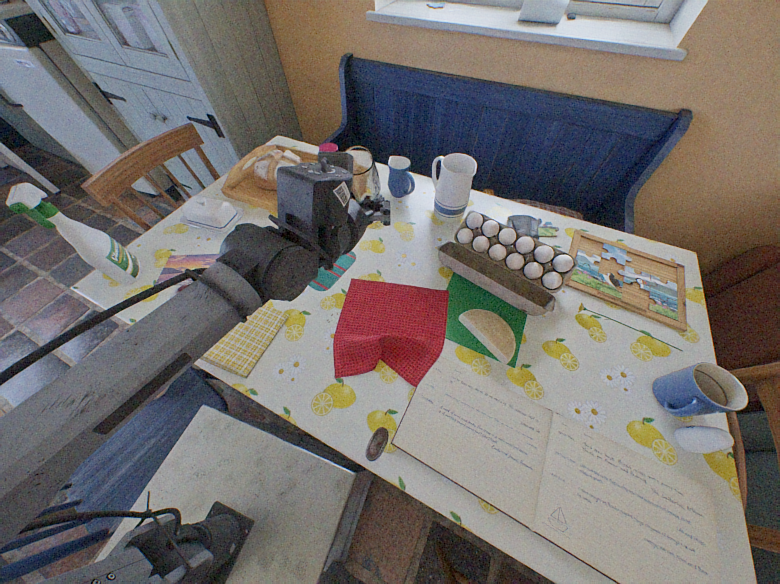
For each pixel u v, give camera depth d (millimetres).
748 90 790
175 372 201
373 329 633
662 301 662
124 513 305
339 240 321
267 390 563
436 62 1078
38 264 1726
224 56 1121
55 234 1873
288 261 244
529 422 517
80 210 2010
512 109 1051
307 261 269
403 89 1172
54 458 154
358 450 502
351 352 596
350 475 485
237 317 233
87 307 1546
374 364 578
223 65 1130
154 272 737
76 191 2135
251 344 610
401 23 1010
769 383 615
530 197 1306
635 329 618
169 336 195
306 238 254
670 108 888
